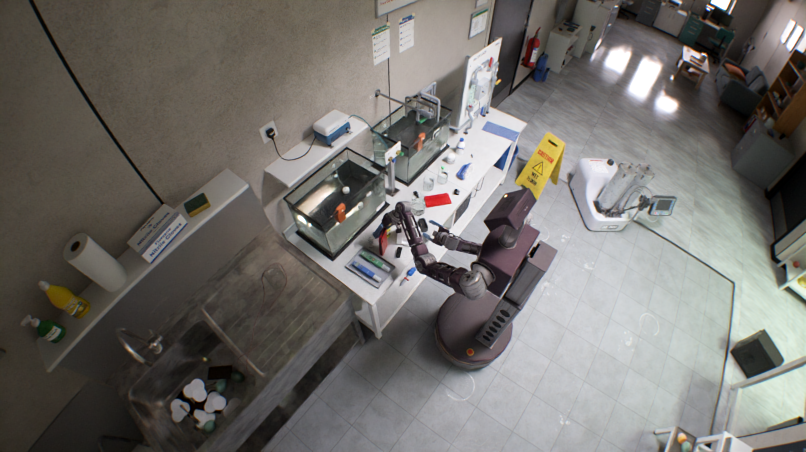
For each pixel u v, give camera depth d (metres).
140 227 1.083
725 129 4.165
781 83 3.122
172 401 1.483
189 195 1.253
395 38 1.802
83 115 0.755
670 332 2.338
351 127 1.713
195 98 1.064
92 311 0.945
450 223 2.647
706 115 4.346
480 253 1.364
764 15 4.671
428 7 1.873
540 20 3.720
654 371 2.163
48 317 0.883
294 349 1.437
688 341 2.280
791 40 3.345
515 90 4.299
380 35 1.687
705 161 3.634
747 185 3.416
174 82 0.965
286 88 1.393
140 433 1.490
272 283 1.634
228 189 1.276
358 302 2.350
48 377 0.938
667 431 1.757
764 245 2.842
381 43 1.731
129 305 1.205
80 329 0.902
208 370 1.616
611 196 2.617
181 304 1.483
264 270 1.676
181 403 1.486
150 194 1.095
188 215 1.198
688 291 2.550
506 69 3.620
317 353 1.648
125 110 0.868
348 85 1.713
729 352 2.186
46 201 0.756
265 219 1.715
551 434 1.962
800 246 2.379
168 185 1.146
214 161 1.279
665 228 2.965
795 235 2.428
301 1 1.191
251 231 1.669
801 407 1.775
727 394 1.982
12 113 0.563
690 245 2.844
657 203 2.622
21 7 0.453
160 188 1.121
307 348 1.512
